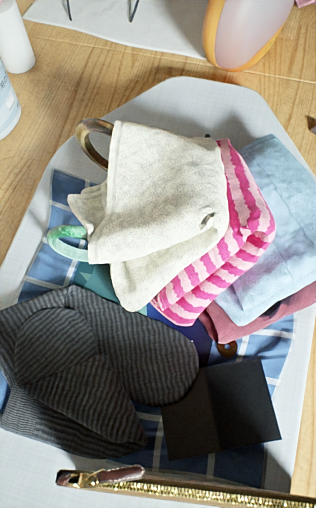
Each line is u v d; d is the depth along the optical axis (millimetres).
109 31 745
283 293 464
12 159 646
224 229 428
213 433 441
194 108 628
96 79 703
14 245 550
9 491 439
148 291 465
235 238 441
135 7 749
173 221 435
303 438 479
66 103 685
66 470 333
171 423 454
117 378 462
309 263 448
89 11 768
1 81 604
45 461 449
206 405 452
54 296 504
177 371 468
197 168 460
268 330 493
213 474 437
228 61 651
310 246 456
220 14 599
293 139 640
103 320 500
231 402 454
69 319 495
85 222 478
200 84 646
